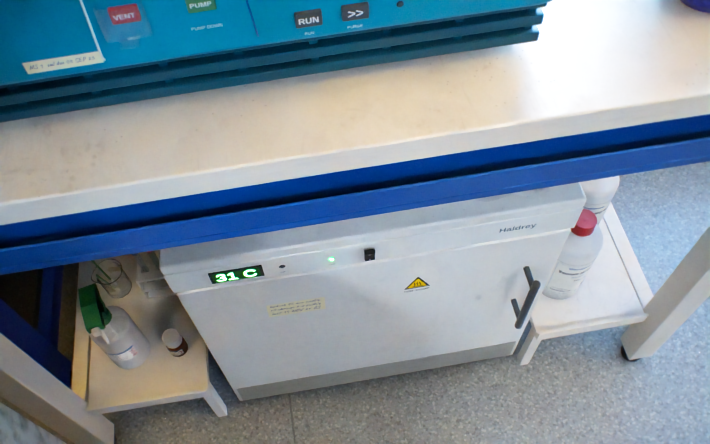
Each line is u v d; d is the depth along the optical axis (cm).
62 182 57.7
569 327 119.8
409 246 86.5
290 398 134.9
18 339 117.1
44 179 58.0
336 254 85.2
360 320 103.9
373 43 58.4
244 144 58.9
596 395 131.8
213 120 60.6
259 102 61.5
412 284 95.9
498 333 118.3
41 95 57.4
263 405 134.4
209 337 100.6
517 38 60.5
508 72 61.9
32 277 152.9
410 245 86.3
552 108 59.2
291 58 58.4
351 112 60.2
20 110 58.6
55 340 133.2
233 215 63.0
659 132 66.1
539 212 84.3
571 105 59.3
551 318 122.2
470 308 106.8
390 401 133.5
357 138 58.5
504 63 62.5
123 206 62.6
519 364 135.6
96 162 58.7
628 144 67.0
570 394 132.2
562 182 67.2
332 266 87.8
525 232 88.2
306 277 89.2
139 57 53.3
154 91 59.1
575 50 63.0
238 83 59.9
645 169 67.6
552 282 119.5
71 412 110.4
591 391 132.3
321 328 104.2
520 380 134.3
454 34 59.0
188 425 133.0
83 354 125.2
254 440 130.7
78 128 61.0
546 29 64.7
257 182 59.9
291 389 125.8
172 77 58.1
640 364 134.7
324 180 64.1
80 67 53.2
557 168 64.9
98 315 103.3
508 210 83.2
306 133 59.2
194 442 131.1
